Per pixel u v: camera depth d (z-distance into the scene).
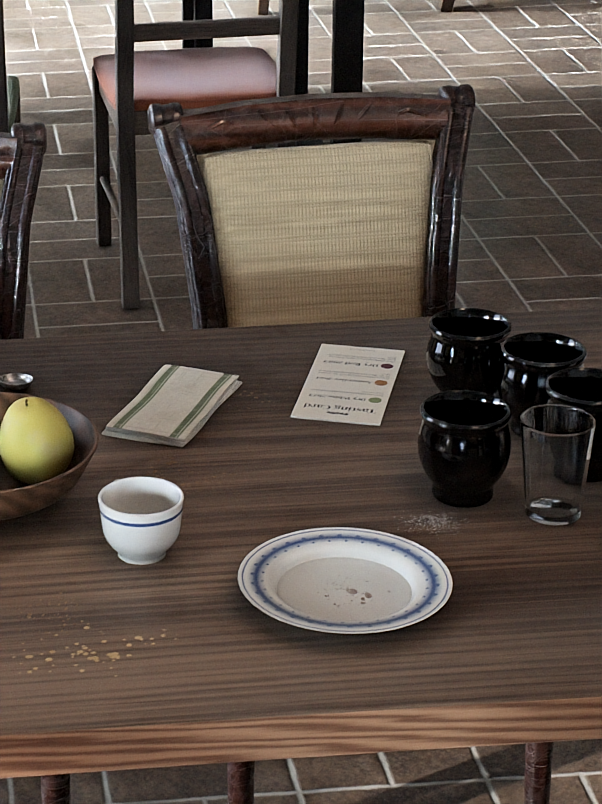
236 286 2.988
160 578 2.067
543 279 4.822
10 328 2.896
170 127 2.960
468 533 2.139
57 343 2.612
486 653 1.930
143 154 5.732
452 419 2.230
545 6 7.110
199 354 2.571
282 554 2.068
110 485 2.117
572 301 4.696
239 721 1.841
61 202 5.383
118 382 2.499
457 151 3.006
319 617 1.958
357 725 1.853
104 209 5.049
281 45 4.561
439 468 2.165
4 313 2.892
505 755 3.096
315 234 2.990
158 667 1.918
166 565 2.090
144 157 5.708
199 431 2.371
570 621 1.979
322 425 2.379
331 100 2.990
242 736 1.847
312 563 2.072
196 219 2.961
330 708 1.851
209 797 3.014
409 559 2.054
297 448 2.326
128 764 1.846
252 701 1.864
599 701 1.865
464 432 2.141
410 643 1.948
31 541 2.142
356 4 4.995
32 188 2.880
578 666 1.907
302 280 2.998
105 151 4.998
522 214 5.226
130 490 2.131
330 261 2.999
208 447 2.333
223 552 2.112
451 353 2.364
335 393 2.452
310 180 2.979
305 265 2.995
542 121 5.927
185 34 4.529
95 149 4.996
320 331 2.629
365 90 6.248
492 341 2.353
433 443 2.163
